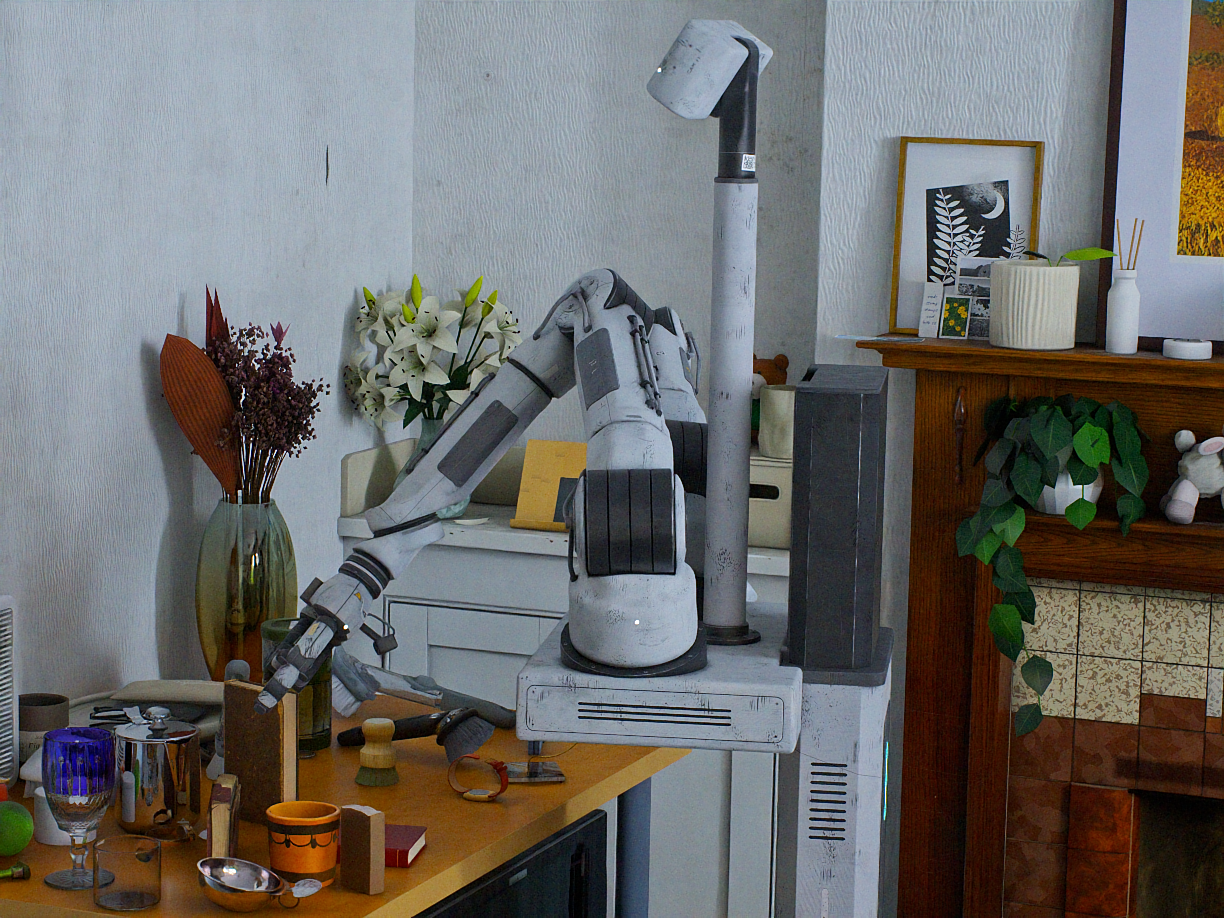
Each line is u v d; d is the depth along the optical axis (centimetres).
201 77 473.0
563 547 511.0
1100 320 470.1
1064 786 486.5
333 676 456.7
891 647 374.0
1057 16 473.0
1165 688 478.3
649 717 348.5
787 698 346.2
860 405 353.5
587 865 441.8
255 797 395.4
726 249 363.3
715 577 368.9
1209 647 475.2
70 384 444.6
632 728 348.9
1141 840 488.4
